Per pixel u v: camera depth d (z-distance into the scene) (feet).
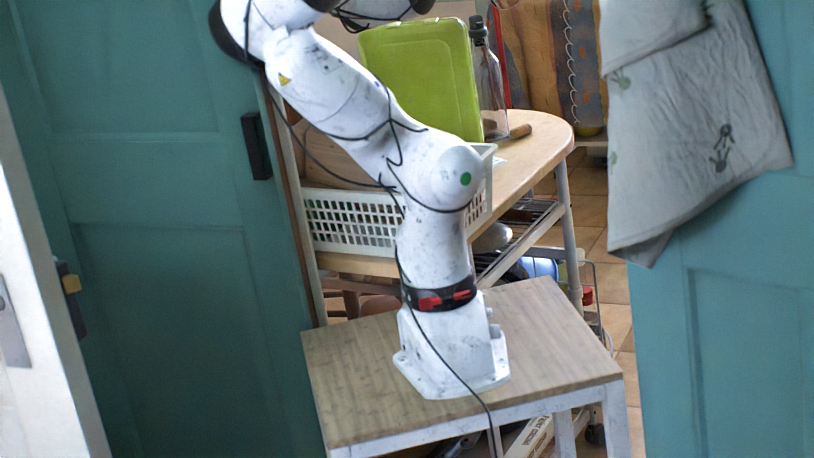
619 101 5.210
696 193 5.255
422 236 6.176
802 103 5.030
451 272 6.293
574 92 13.036
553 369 6.276
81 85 7.240
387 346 6.795
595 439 9.392
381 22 6.968
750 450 5.963
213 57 6.726
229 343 7.612
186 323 7.695
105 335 8.032
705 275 5.746
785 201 5.262
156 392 8.073
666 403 6.171
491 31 13.087
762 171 5.278
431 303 6.239
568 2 12.648
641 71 5.094
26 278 5.040
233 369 7.691
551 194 14.294
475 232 7.348
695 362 5.959
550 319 6.774
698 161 5.227
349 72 5.713
